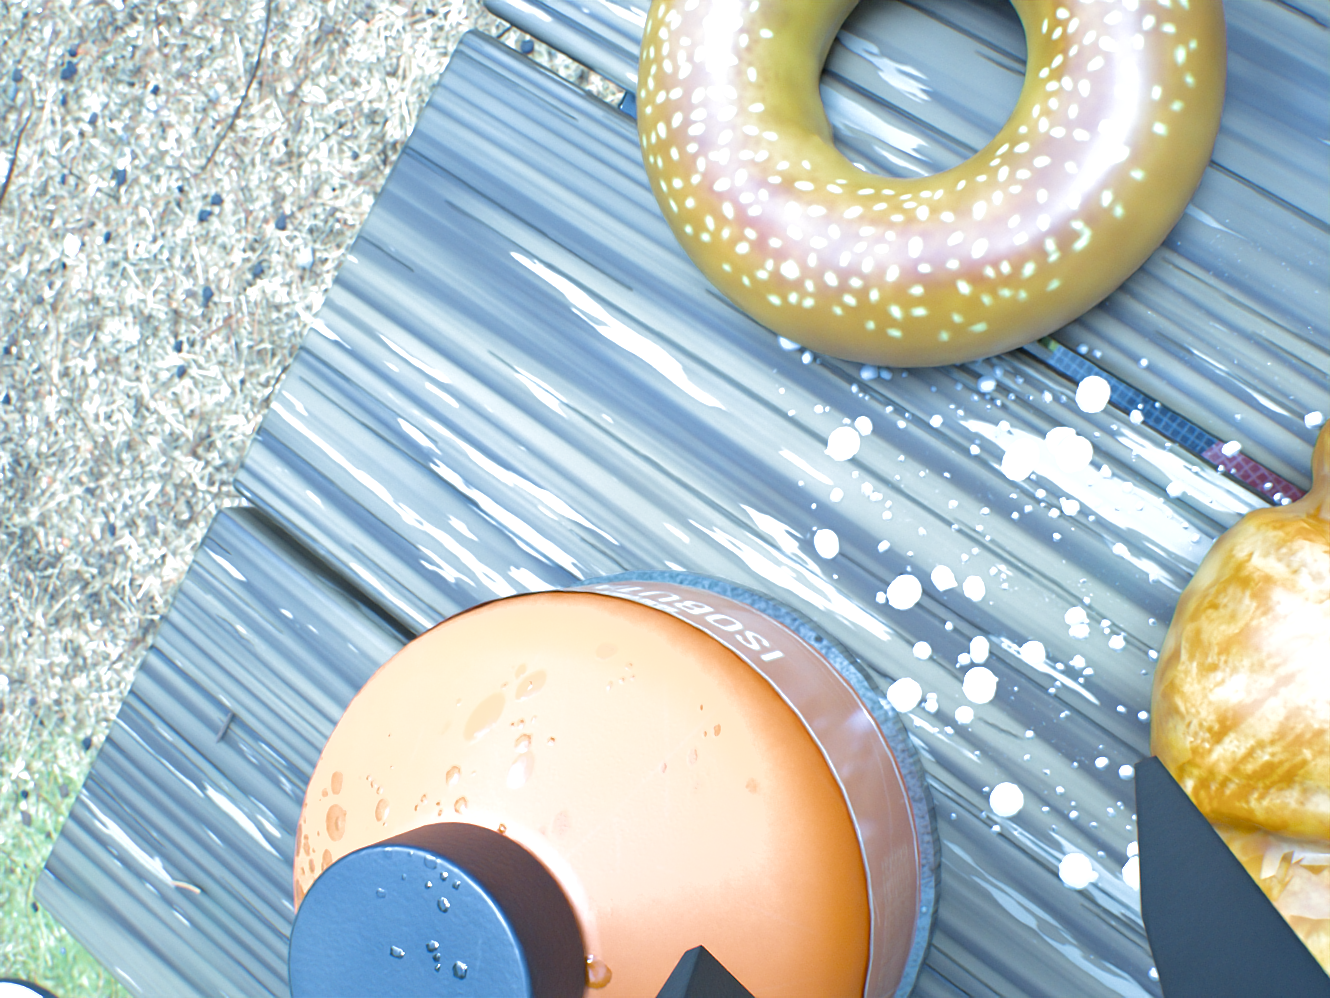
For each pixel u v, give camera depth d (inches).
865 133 11.25
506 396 12.41
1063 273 9.46
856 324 10.00
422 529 12.72
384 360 12.86
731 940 8.97
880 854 9.86
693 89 10.33
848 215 9.94
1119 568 10.56
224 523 13.52
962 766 10.99
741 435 11.63
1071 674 10.69
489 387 12.47
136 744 13.93
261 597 13.36
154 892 13.87
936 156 11.04
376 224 12.89
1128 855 10.51
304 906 8.66
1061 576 10.71
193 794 13.67
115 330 45.25
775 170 10.15
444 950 8.31
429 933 8.34
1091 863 10.63
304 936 8.67
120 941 14.04
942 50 11.02
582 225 12.14
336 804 10.00
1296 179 10.09
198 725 13.64
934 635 11.06
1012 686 10.85
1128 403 24.62
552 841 8.93
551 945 8.41
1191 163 9.35
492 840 8.77
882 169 11.20
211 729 13.59
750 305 10.45
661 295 11.88
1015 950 10.84
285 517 13.26
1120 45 9.20
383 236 12.86
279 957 13.32
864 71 11.24
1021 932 10.82
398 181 12.80
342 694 13.04
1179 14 9.19
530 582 12.33
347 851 9.69
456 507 12.59
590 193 12.11
